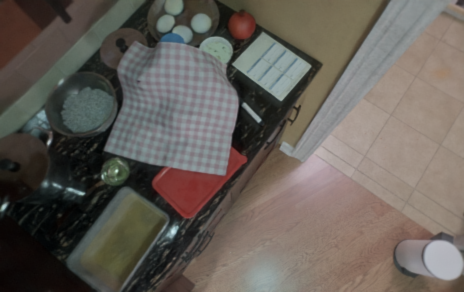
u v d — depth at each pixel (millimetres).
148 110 903
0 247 688
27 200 781
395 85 1944
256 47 983
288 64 965
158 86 843
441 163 1801
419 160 1807
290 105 927
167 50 789
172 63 799
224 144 884
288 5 854
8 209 853
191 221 837
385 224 1710
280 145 1846
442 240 1424
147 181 869
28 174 748
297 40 953
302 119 1384
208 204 849
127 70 844
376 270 1645
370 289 1619
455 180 1772
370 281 1630
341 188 1769
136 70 830
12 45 412
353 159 1815
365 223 1713
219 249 1687
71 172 880
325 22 820
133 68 836
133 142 888
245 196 1765
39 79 873
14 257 689
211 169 867
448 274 1378
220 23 1011
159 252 816
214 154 879
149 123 897
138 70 828
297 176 1792
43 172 755
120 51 860
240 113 922
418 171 1789
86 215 846
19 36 413
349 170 1797
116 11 961
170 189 855
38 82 874
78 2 831
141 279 798
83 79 890
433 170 1790
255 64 966
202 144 888
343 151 1830
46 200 836
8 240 736
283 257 1670
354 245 1682
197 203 843
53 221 842
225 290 1629
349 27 782
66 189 866
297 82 947
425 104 1905
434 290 1615
